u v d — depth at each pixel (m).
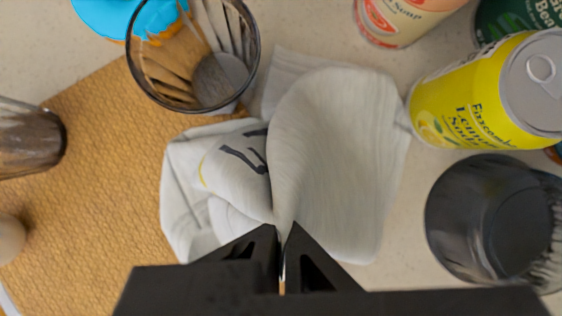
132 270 0.077
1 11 0.276
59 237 0.275
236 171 0.156
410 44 0.279
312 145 0.182
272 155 0.162
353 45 0.281
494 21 0.253
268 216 0.122
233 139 0.200
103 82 0.274
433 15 0.209
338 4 0.281
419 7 0.201
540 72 0.164
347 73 0.256
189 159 0.258
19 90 0.277
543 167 0.286
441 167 0.284
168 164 0.261
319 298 0.066
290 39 0.280
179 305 0.068
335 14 0.281
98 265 0.276
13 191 0.274
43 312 0.275
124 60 0.274
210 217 0.260
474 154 0.284
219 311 0.066
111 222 0.275
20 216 0.274
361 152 0.266
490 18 0.256
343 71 0.256
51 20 0.277
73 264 0.275
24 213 0.274
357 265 0.284
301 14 0.280
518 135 0.171
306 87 0.251
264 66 0.280
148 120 0.275
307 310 0.064
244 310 0.066
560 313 0.288
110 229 0.275
